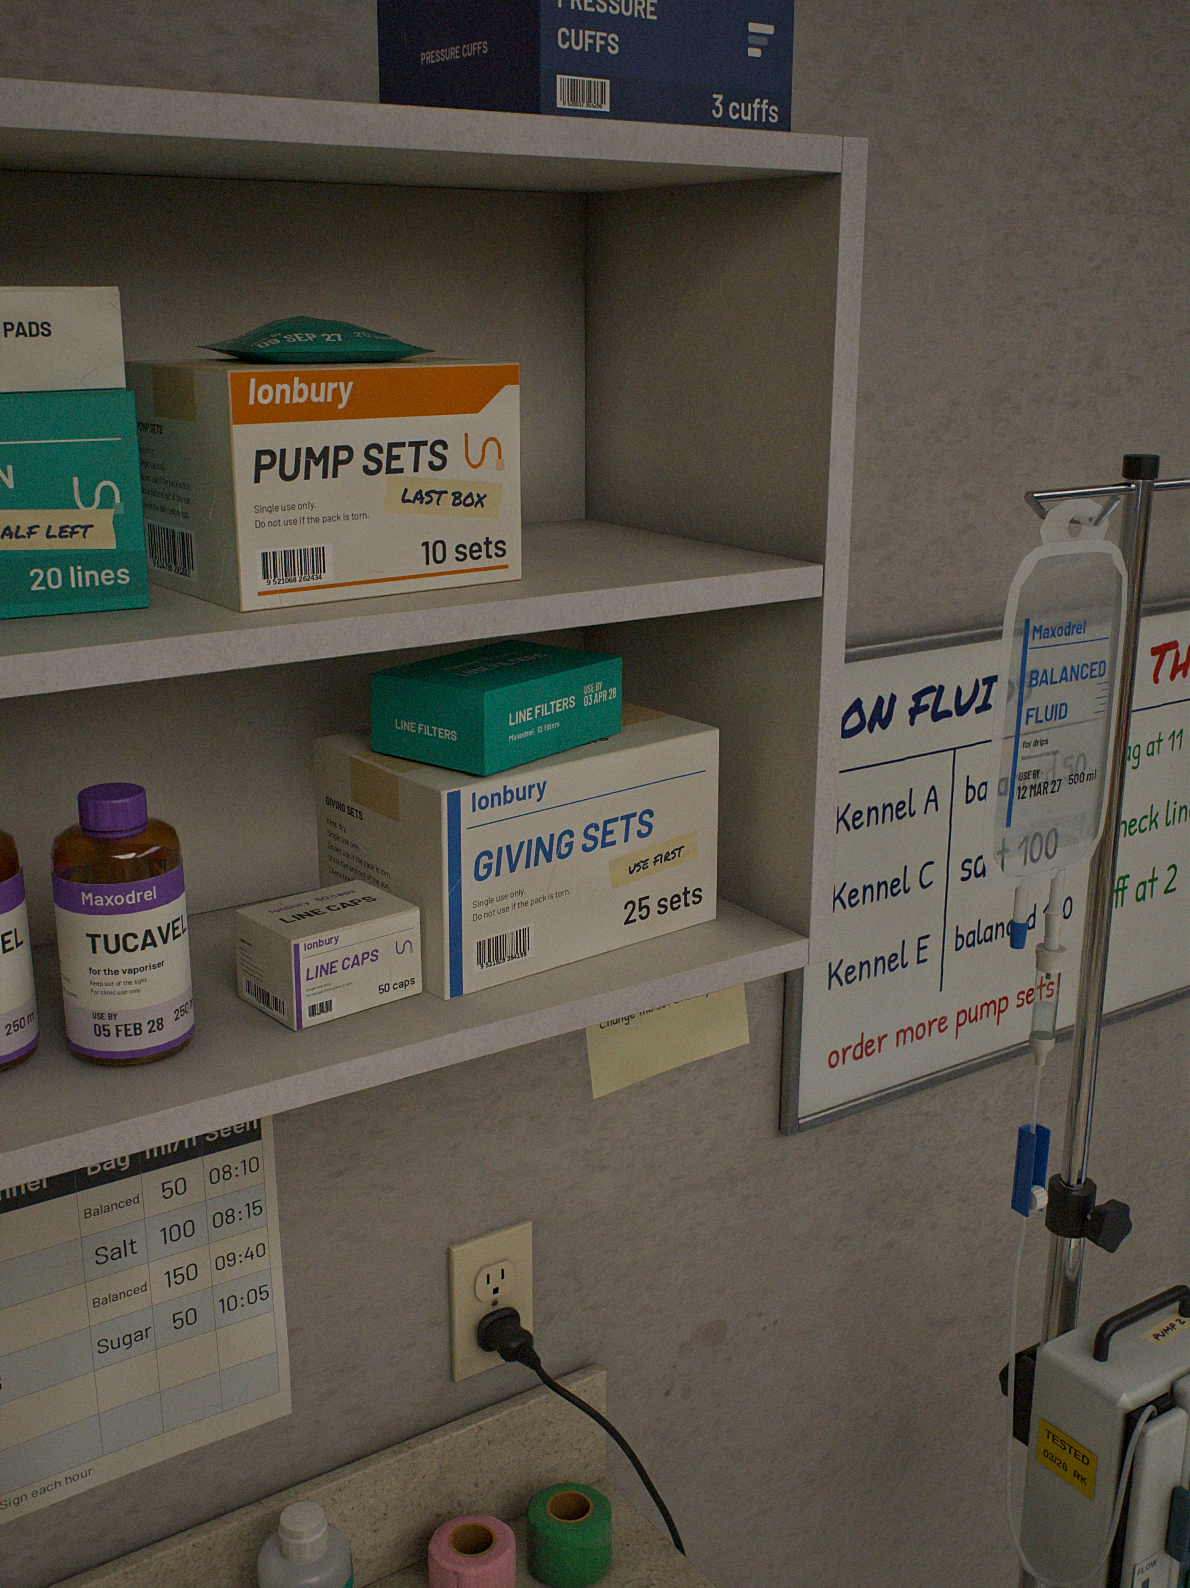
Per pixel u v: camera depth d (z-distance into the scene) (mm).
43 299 751
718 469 1001
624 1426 1386
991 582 1388
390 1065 854
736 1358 1443
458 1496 1270
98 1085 812
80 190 895
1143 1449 1101
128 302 923
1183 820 1601
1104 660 1026
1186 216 1413
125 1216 1079
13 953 816
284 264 967
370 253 995
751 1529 1510
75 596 783
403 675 921
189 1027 850
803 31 1152
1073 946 1553
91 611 789
